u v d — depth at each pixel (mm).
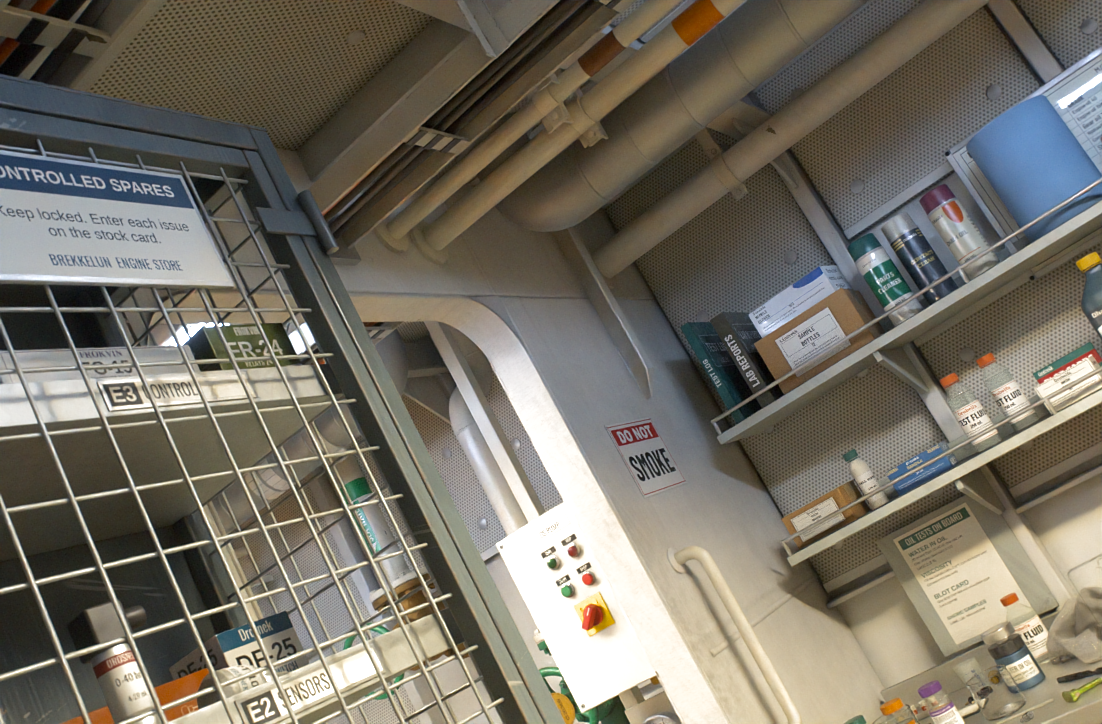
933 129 2417
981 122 2367
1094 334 2272
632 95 1980
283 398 996
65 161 894
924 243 2245
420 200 1871
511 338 2093
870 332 2250
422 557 1051
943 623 2395
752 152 2359
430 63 1699
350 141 1781
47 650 1013
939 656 2474
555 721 982
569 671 2234
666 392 2498
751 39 1836
